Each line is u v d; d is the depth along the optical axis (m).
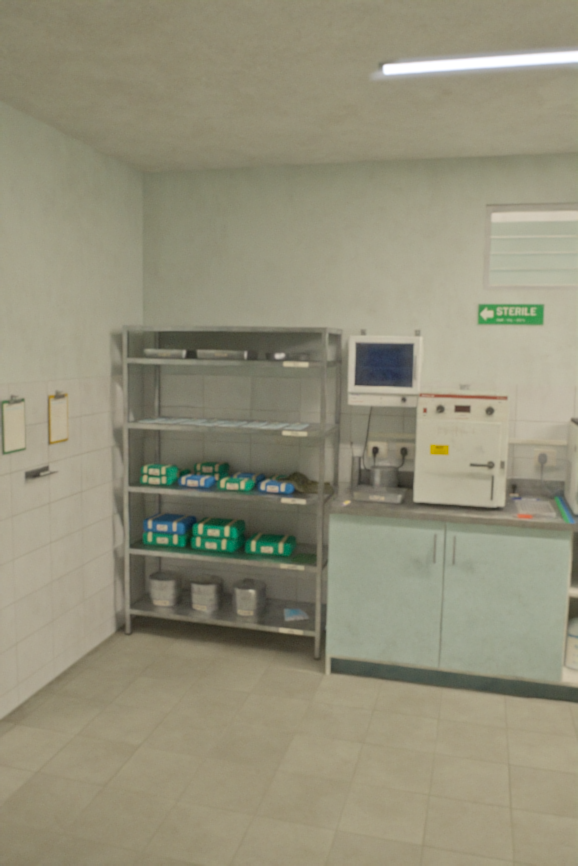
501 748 3.085
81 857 2.379
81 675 3.711
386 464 4.170
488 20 2.236
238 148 3.797
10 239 3.186
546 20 2.224
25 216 3.282
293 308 4.220
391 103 3.043
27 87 2.900
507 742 3.136
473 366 3.992
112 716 3.306
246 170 4.205
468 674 3.625
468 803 2.704
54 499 3.613
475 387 3.995
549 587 3.412
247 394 4.343
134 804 2.669
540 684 3.537
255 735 3.169
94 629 4.056
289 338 4.245
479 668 3.539
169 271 4.395
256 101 3.049
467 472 3.554
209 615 4.140
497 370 3.961
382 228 4.039
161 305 4.432
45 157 3.406
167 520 4.224
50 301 3.508
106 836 2.487
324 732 3.203
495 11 2.174
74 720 3.262
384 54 2.525
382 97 2.971
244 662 3.904
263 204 4.200
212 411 4.413
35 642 3.502
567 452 3.831
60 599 3.703
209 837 2.495
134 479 4.452
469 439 3.535
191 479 4.125
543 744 3.118
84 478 3.882
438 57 2.540
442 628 3.566
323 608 4.281
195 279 4.357
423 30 2.322
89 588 3.983
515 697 3.545
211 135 3.563
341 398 4.197
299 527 4.347
